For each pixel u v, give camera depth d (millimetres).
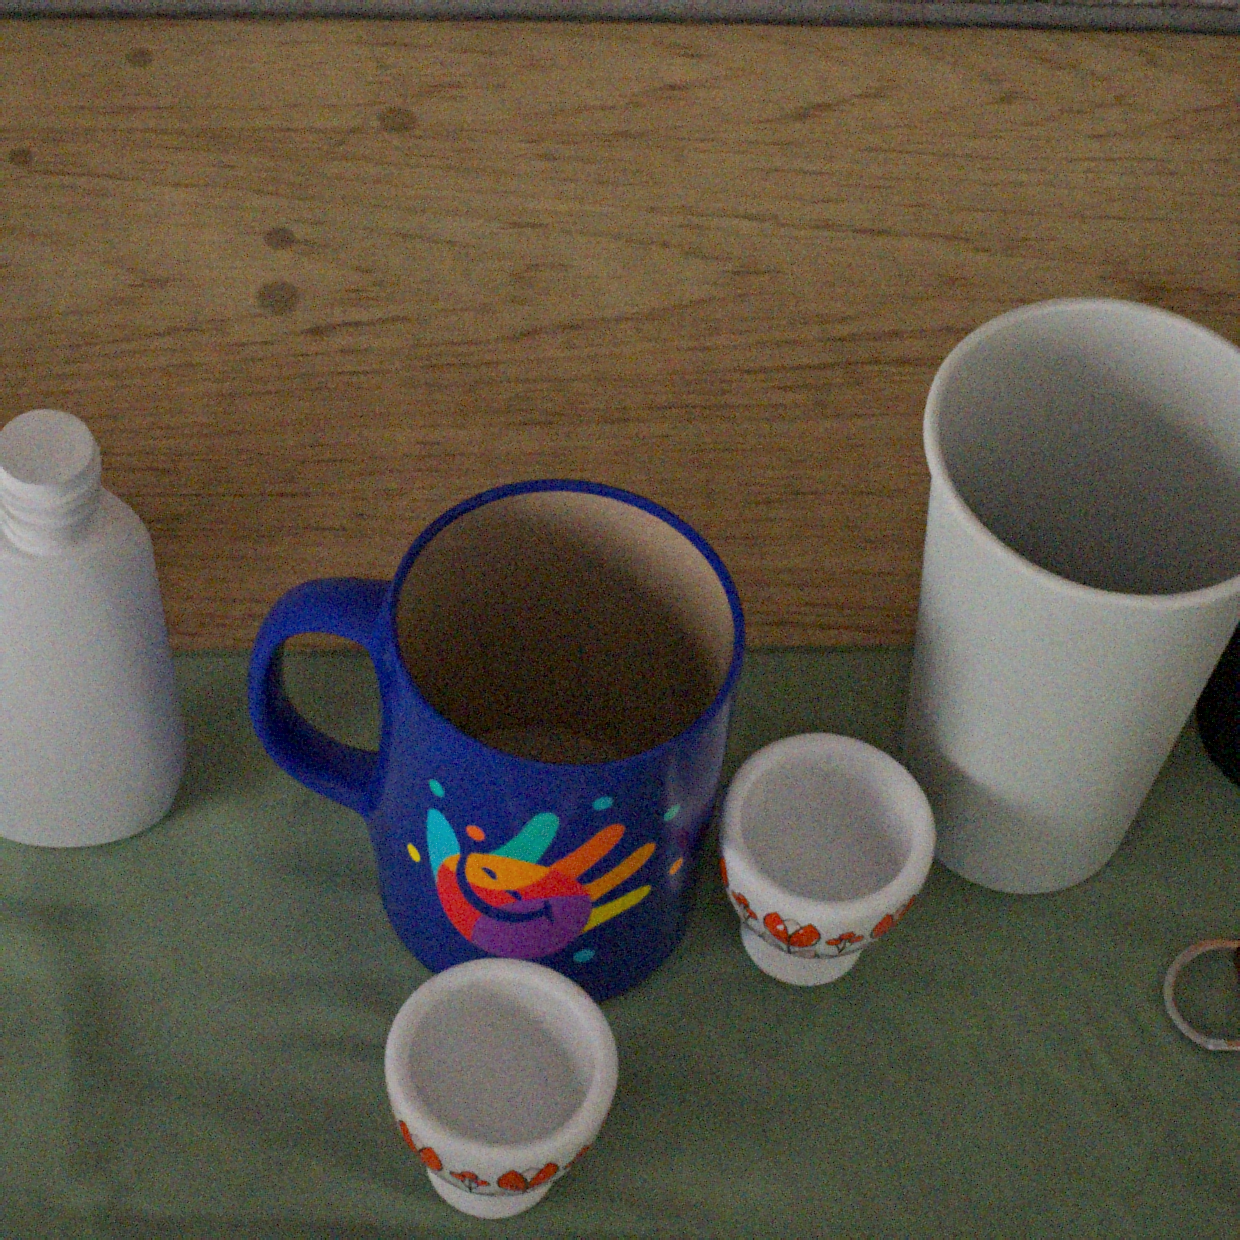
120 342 896
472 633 773
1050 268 940
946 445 743
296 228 928
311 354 898
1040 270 940
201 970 768
